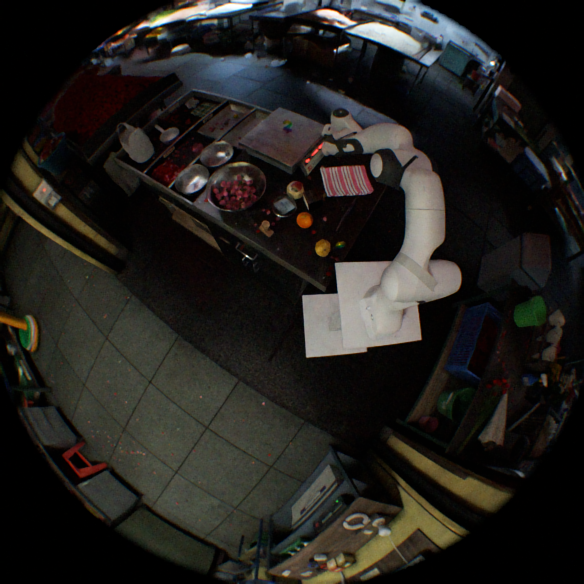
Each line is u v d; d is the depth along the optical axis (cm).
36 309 166.9
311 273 102.0
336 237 106.6
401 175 57.4
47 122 141.9
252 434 159.6
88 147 114.9
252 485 147.7
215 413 162.1
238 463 152.5
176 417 158.6
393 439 140.5
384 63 221.9
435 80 301.3
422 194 54.3
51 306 170.2
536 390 101.7
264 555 92.8
